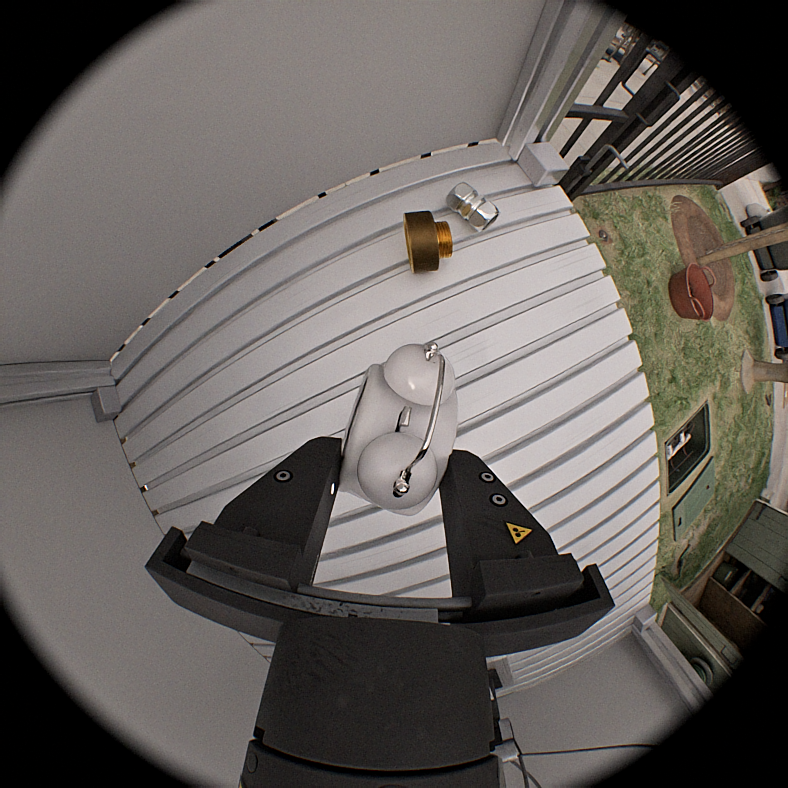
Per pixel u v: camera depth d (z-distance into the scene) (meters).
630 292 0.916
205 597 0.053
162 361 0.273
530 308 0.247
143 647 0.144
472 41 0.083
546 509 0.260
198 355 0.269
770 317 0.731
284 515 0.090
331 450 0.131
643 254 0.888
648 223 0.864
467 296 0.249
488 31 0.070
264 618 0.053
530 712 0.226
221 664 0.231
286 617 0.055
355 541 0.275
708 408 0.907
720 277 0.814
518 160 0.224
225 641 0.272
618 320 0.239
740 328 0.831
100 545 0.181
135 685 0.086
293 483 0.107
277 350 0.263
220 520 0.082
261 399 0.268
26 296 0.079
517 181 0.233
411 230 0.195
